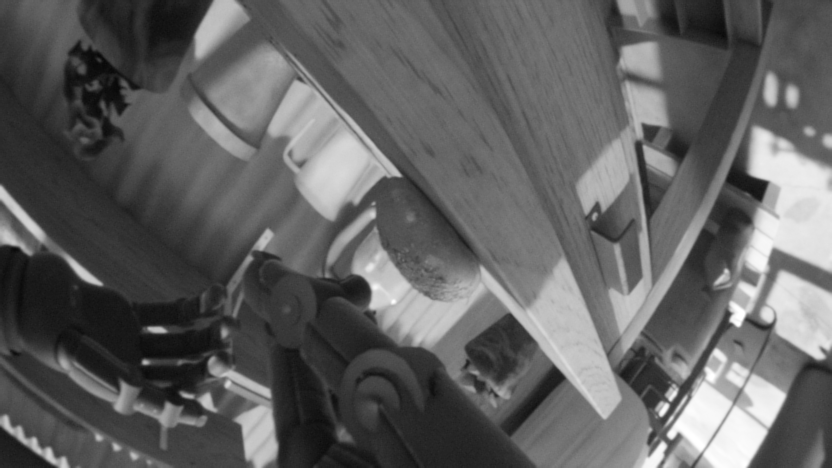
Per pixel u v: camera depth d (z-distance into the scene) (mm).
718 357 1545
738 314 1007
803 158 481
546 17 155
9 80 296
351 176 720
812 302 616
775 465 611
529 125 176
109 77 161
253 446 881
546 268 176
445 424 68
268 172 645
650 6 558
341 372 80
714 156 376
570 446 1194
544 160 190
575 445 1183
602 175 223
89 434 612
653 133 1063
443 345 1068
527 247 162
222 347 223
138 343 194
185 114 529
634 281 258
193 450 608
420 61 105
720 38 430
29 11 274
